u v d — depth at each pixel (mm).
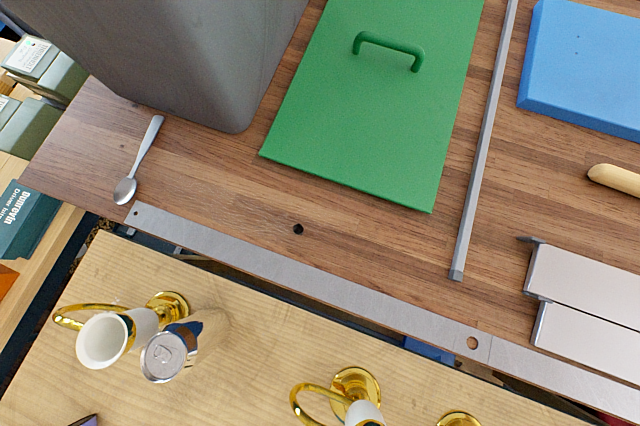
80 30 201
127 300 394
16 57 370
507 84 331
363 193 294
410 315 257
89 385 365
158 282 401
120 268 407
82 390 364
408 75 318
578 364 249
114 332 314
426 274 271
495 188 295
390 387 364
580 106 301
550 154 306
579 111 299
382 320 256
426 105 307
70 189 295
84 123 317
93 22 184
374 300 261
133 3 150
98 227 1212
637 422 234
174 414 356
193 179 298
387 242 279
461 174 299
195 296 396
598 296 255
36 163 304
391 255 276
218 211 288
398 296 265
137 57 210
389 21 340
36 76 362
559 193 293
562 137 311
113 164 303
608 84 308
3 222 367
